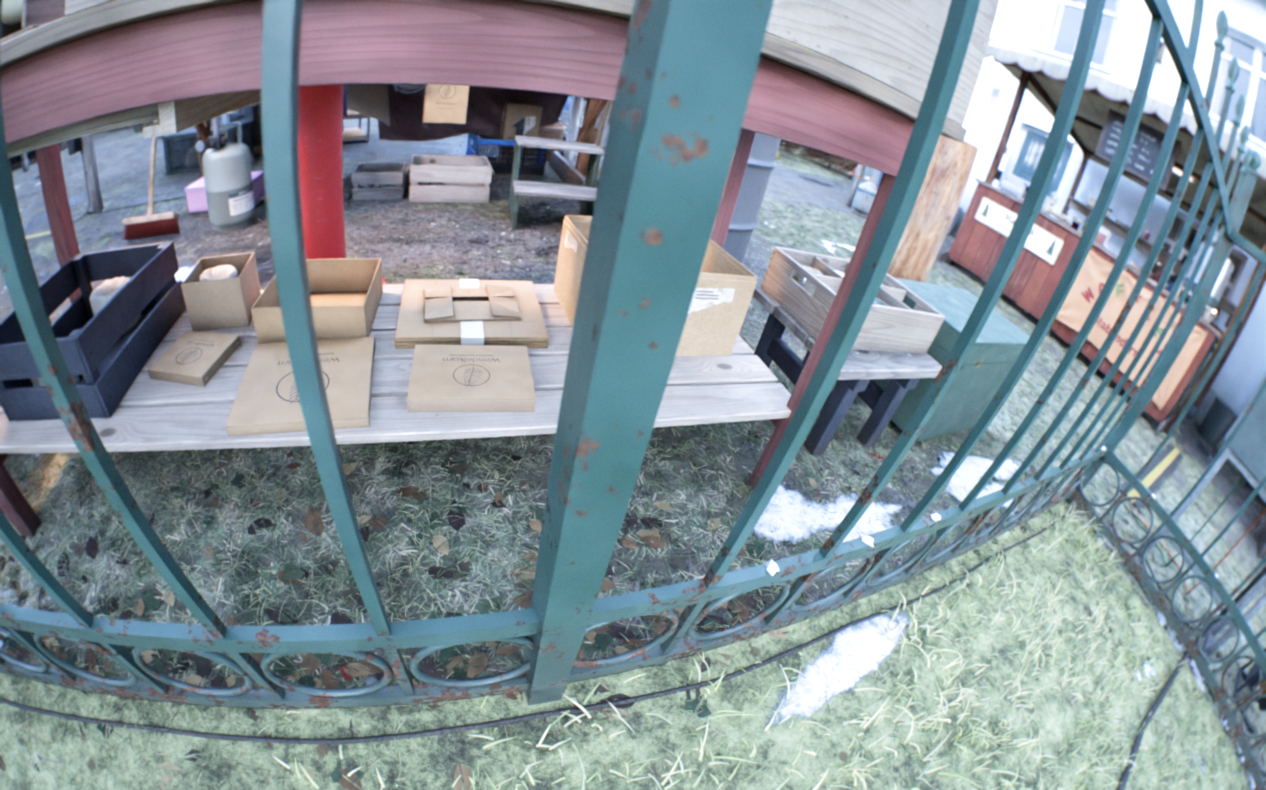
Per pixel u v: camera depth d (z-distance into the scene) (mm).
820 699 706
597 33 447
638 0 198
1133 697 656
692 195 234
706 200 237
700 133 213
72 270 677
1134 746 540
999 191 3297
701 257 259
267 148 173
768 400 989
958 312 1307
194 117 407
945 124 576
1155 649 764
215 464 853
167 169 2473
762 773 599
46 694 368
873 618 856
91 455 224
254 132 2869
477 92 2868
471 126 3003
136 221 1551
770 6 177
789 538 1001
